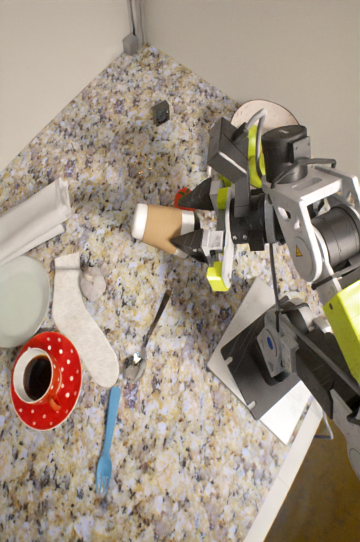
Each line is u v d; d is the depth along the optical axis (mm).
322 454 1200
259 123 308
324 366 378
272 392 560
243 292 655
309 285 659
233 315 636
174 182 762
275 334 458
